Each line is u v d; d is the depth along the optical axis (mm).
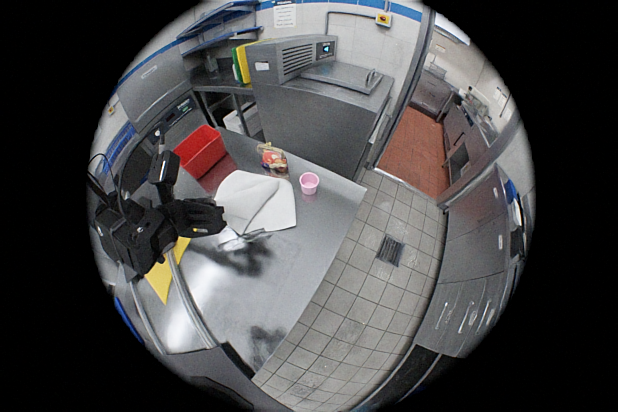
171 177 154
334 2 417
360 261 1172
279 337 257
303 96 581
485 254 526
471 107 1117
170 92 767
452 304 590
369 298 1023
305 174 414
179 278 292
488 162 676
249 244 363
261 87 627
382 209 1396
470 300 451
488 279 393
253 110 1519
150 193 394
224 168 475
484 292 369
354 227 1311
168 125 941
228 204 333
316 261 349
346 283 1088
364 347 808
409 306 956
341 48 750
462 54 1004
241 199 360
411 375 442
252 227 382
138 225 104
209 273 319
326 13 514
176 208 172
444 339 418
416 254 1181
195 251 342
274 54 447
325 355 787
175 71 672
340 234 381
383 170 1621
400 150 1797
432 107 2214
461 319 416
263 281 322
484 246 567
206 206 191
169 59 526
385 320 918
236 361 205
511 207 419
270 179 434
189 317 234
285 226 380
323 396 513
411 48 512
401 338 809
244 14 599
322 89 559
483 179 779
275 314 285
